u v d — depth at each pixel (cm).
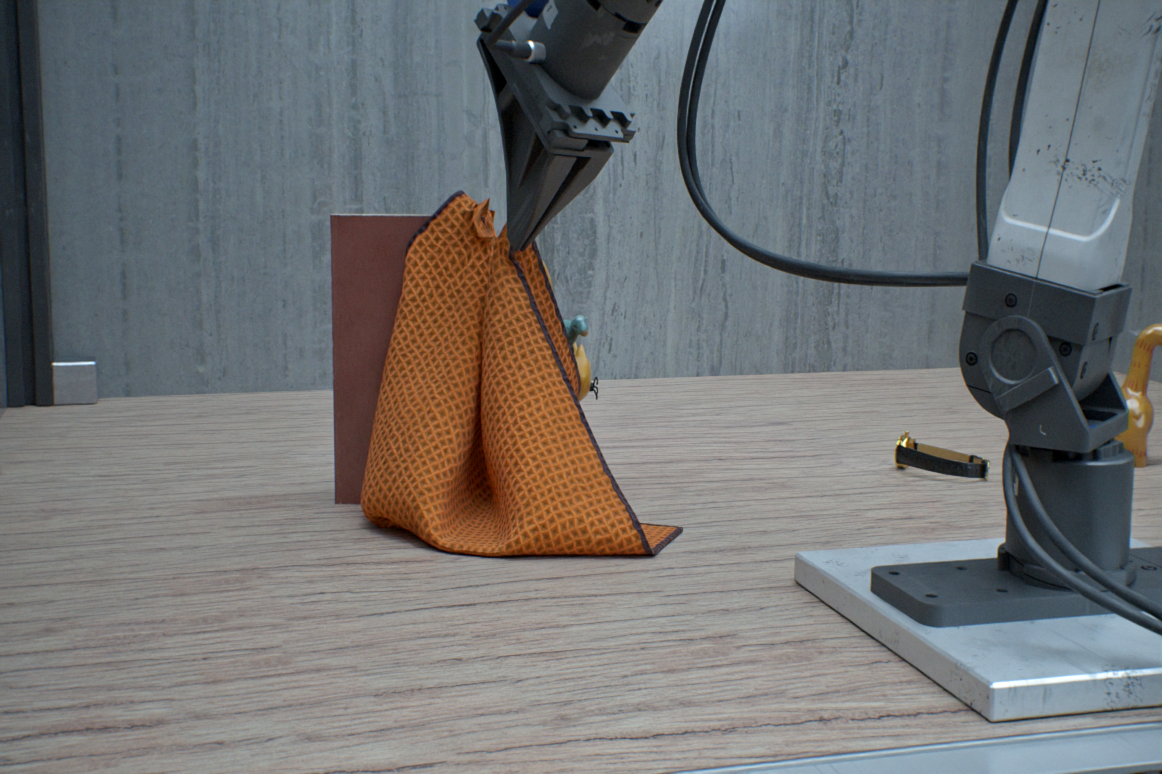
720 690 68.3
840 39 161.6
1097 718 65.8
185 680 69.0
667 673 70.4
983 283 75.0
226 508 101.4
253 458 117.5
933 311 169.1
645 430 130.8
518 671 70.4
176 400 143.6
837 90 162.2
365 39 147.3
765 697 67.5
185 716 64.7
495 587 83.8
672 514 100.9
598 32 88.5
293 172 146.9
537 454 91.4
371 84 148.0
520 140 94.8
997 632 71.5
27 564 87.8
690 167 84.1
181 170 144.0
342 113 147.6
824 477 112.9
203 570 86.7
